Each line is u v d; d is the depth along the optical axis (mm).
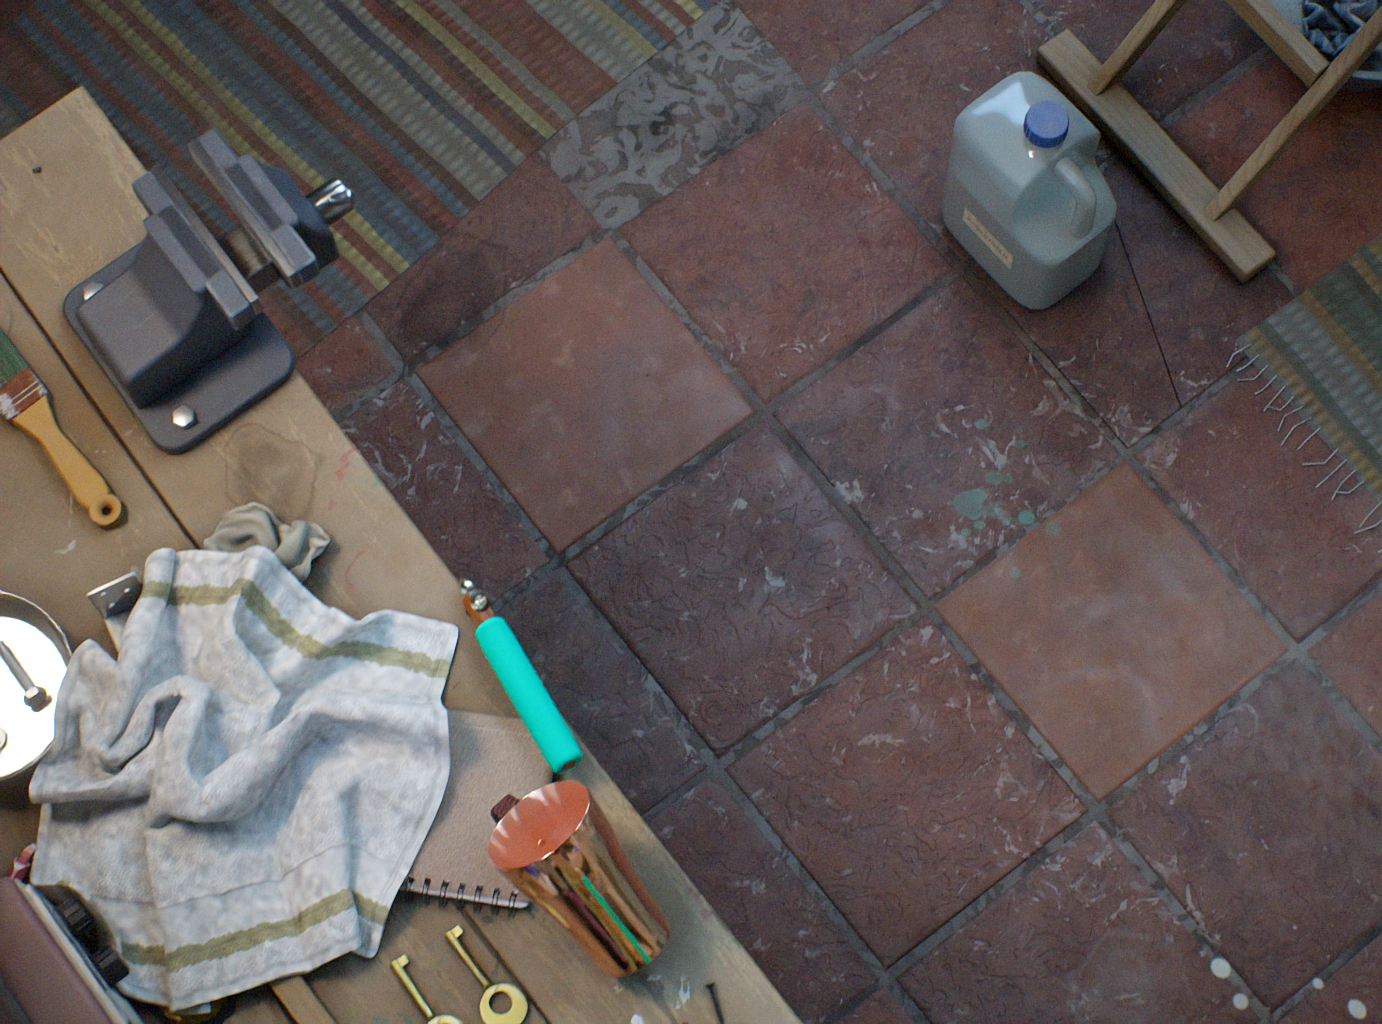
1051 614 2808
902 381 2907
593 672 2793
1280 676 2779
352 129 3024
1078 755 2753
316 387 2914
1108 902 2696
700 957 1806
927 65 3048
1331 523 2839
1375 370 2899
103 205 2019
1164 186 2950
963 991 2666
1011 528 2844
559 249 2970
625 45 3058
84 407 1958
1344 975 2663
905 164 3002
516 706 1844
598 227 2980
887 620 2808
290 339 2932
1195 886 2700
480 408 2903
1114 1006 2657
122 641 1838
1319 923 2683
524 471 2875
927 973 2673
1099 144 3008
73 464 1929
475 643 1888
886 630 2805
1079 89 2993
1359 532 2835
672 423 2893
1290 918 2686
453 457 2882
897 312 2938
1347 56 2780
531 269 2962
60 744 1824
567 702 2782
